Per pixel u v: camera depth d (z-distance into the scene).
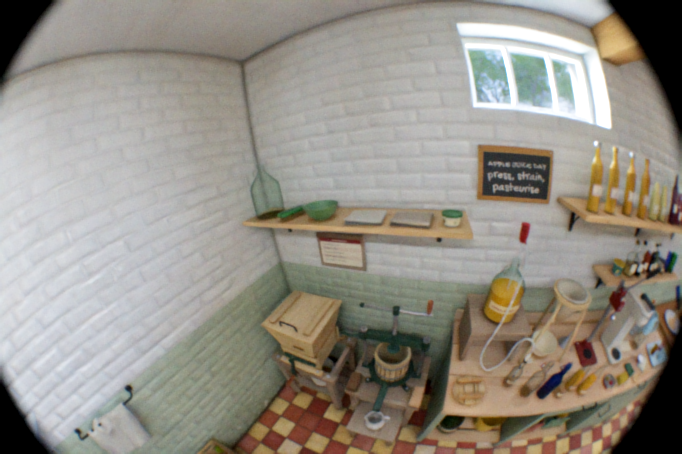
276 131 1.149
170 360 0.763
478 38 0.593
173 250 0.845
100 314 0.493
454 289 1.046
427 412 1.067
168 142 0.766
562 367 0.398
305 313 1.210
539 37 0.367
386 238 1.119
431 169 0.877
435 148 0.830
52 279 0.312
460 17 0.494
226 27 0.606
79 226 0.439
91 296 0.470
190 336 0.894
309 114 1.019
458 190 0.858
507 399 0.529
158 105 0.671
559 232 0.656
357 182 1.065
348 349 1.373
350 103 0.909
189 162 0.886
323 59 0.854
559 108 0.539
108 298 0.540
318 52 0.844
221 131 1.023
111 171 0.546
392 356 1.186
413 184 0.943
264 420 1.250
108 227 0.559
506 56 0.575
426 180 0.908
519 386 0.556
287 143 1.149
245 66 1.037
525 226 0.587
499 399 0.550
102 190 0.522
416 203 0.975
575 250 0.624
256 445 1.015
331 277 1.414
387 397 1.011
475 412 0.545
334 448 1.003
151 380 0.638
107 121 0.476
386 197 1.029
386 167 0.968
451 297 1.072
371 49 0.745
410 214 0.877
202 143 0.932
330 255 1.319
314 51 0.851
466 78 0.633
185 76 0.744
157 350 0.711
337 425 1.196
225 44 0.756
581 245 0.595
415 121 0.820
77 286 0.417
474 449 0.709
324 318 1.153
